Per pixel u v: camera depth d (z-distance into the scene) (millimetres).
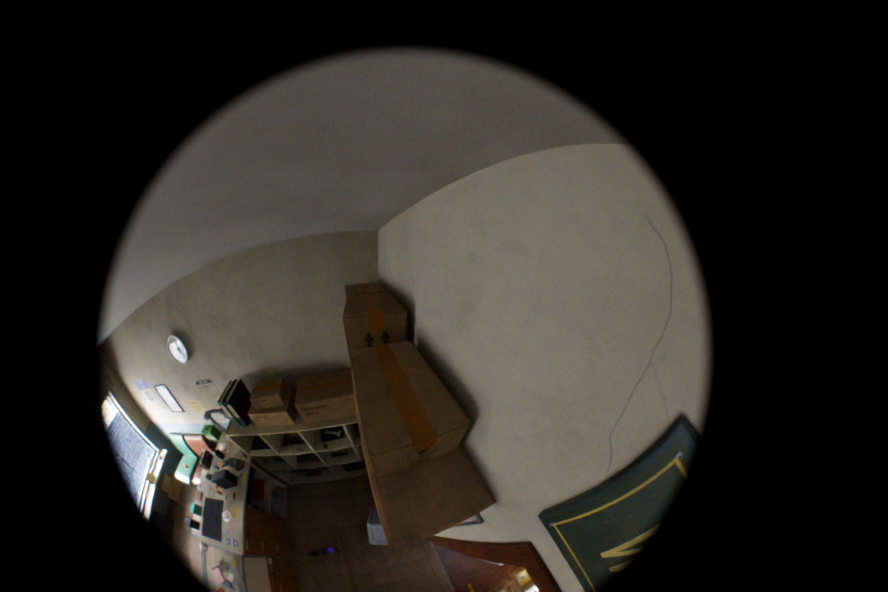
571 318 123
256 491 1050
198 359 805
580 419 116
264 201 202
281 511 1171
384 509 245
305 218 431
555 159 60
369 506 1540
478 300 265
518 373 207
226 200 122
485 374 278
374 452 242
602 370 94
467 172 176
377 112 56
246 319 887
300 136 67
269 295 884
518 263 172
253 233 404
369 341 560
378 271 1070
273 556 540
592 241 76
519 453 204
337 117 54
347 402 1139
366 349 507
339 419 1187
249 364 1053
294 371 1243
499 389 247
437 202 295
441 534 604
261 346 1030
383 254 867
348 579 694
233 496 665
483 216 198
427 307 461
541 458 163
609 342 85
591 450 96
